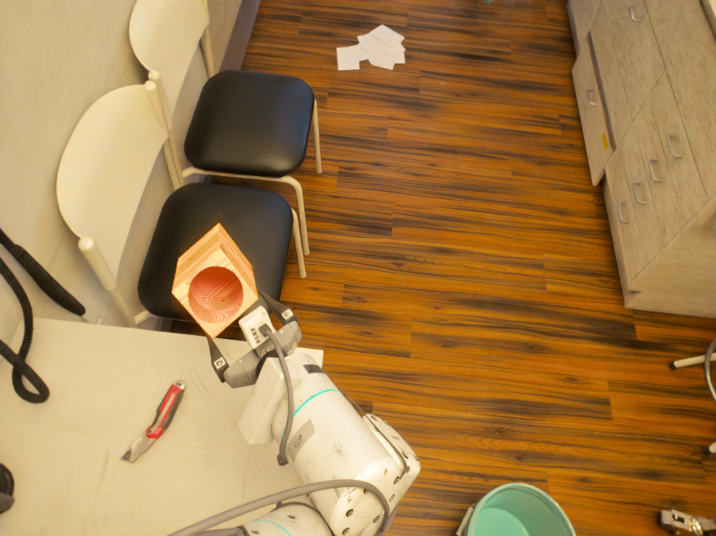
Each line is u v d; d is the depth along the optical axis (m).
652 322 1.917
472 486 1.600
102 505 0.859
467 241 2.045
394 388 1.739
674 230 1.579
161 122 1.353
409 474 0.600
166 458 0.901
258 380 0.581
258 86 1.701
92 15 1.170
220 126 1.608
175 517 0.857
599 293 1.965
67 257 1.154
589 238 2.088
